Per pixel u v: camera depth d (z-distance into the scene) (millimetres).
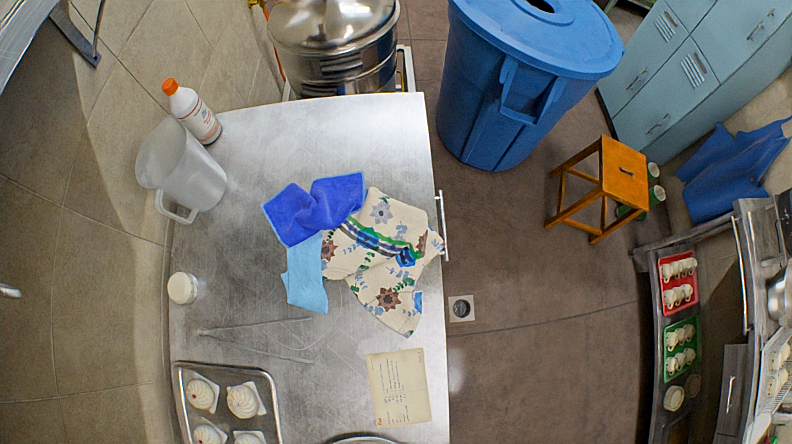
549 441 1142
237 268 560
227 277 554
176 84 469
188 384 460
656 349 1091
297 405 486
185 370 491
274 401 469
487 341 1312
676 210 1413
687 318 1087
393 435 473
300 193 577
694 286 1155
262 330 527
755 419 345
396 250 541
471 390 1244
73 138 285
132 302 428
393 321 535
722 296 972
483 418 1200
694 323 1095
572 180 1550
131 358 390
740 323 795
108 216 383
